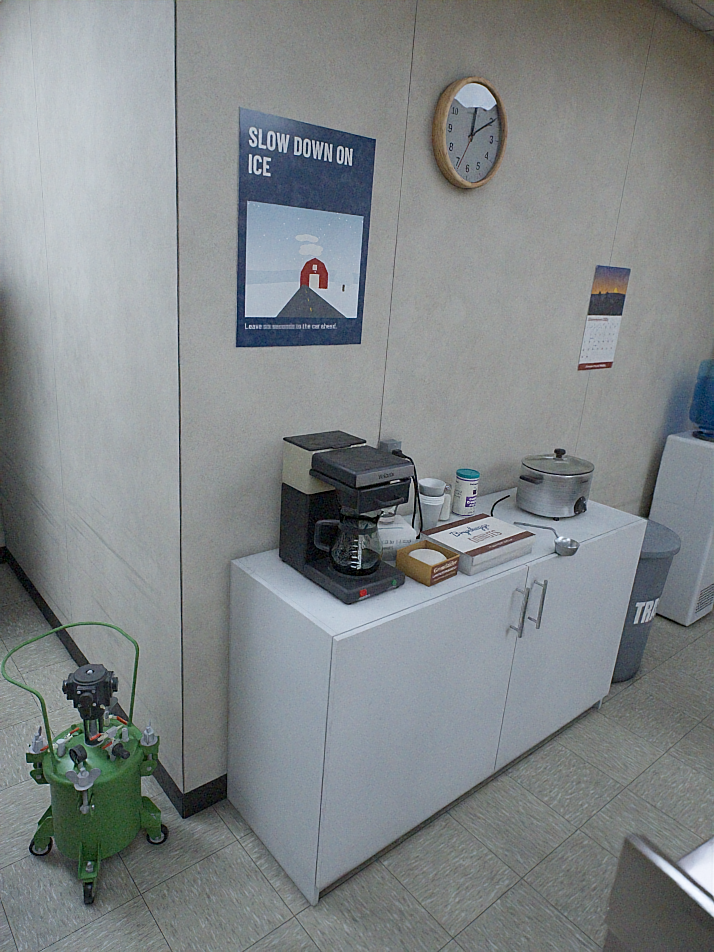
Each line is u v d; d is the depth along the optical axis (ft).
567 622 7.483
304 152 5.491
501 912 6.031
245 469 6.024
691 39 8.649
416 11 5.823
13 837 6.413
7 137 8.034
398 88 5.921
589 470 7.844
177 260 5.085
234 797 6.920
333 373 6.368
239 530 6.176
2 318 9.520
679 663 10.240
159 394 5.689
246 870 6.253
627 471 11.003
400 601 5.684
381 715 5.679
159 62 4.834
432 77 6.129
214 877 6.159
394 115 5.976
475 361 7.680
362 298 6.326
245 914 5.835
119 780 5.761
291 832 6.057
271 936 5.664
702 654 10.541
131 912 5.777
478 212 7.019
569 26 7.109
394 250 6.423
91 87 5.854
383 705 5.656
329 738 5.330
